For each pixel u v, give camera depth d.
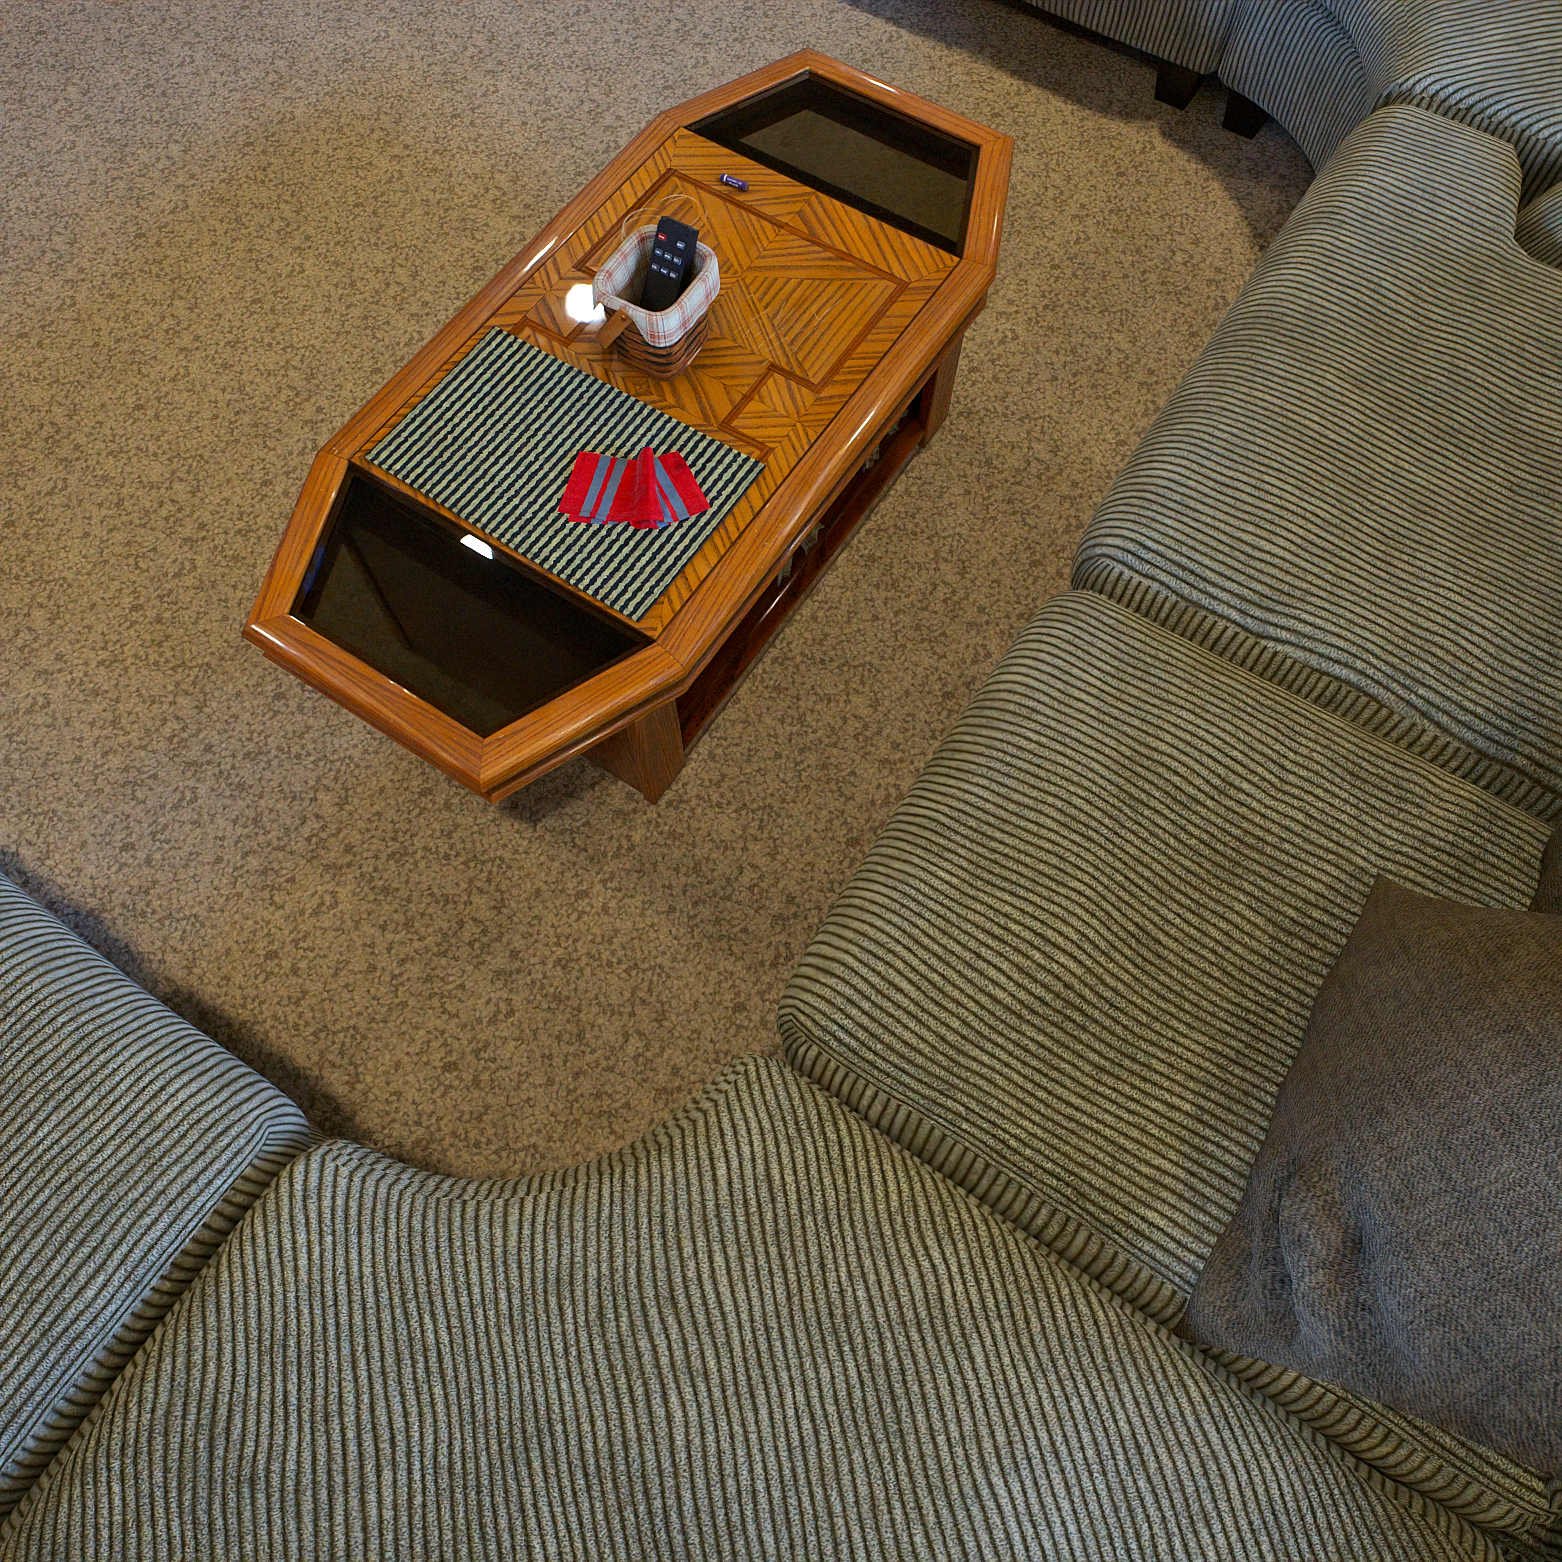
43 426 2.077
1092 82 2.447
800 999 1.234
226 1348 1.071
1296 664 1.397
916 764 1.829
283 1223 1.118
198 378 2.122
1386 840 1.273
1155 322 2.189
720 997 1.683
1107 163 2.354
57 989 1.220
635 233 1.537
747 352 1.625
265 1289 1.092
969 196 1.755
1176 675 1.362
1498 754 1.337
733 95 1.828
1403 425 1.505
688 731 1.775
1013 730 1.333
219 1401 1.053
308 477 1.538
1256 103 2.267
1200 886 1.256
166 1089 1.173
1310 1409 1.103
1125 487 1.494
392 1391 1.053
